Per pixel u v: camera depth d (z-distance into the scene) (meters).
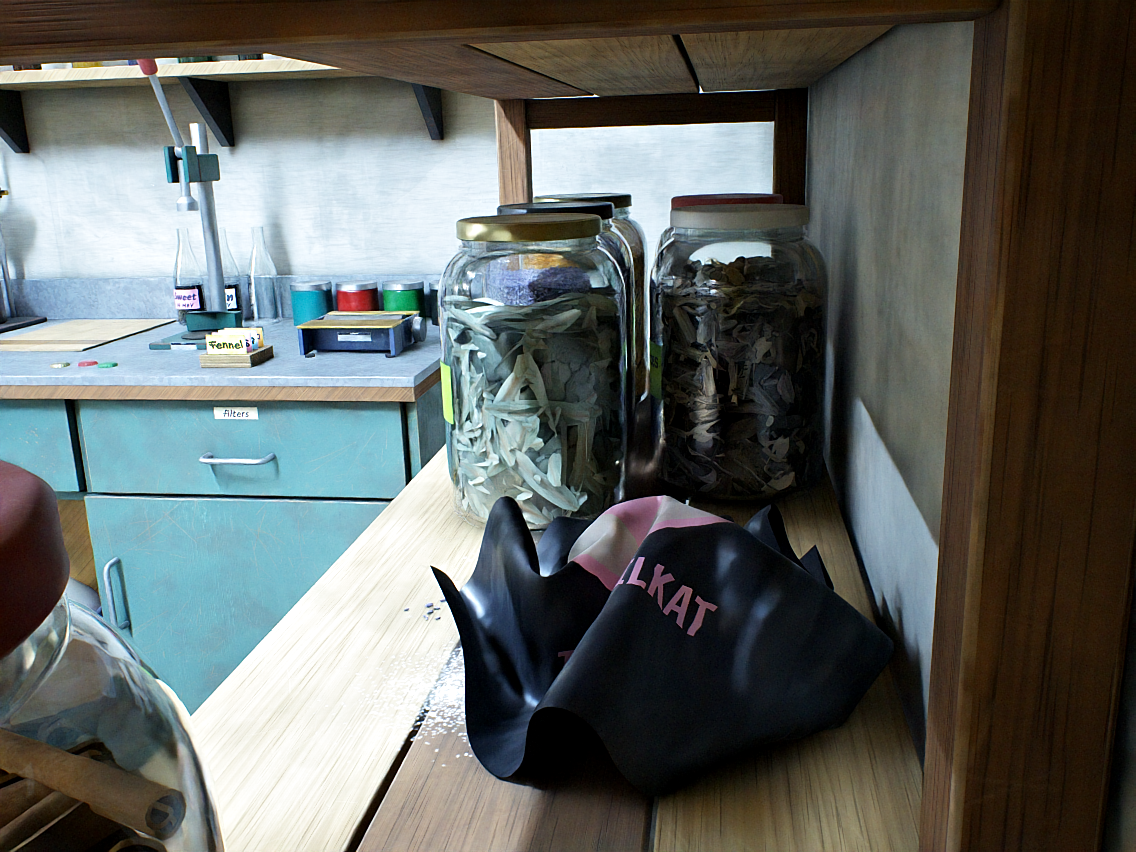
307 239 2.170
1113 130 0.228
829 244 1.041
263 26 0.257
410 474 1.667
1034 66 0.227
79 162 2.199
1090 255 0.235
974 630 0.263
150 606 1.781
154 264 2.235
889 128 0.668
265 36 0.258
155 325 2.125
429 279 2.137
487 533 0.609
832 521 0.841
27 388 1.682
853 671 0.539
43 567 0.154
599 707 0.464
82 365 1.740
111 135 2.173
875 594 0.710
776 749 0.527
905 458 0.599
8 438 1.737
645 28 0.248
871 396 0.738
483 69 0.837
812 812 0.476
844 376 0.902
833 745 0.529
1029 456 0.249
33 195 2.234
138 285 2.234
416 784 0.507
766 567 0.533
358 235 2.152
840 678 0.535
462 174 2.087
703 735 0.496
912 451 0.577
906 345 0.599
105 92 2.151
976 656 0.264
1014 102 0.230
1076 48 0.225
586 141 2.035
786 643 0.524
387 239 2.145
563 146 2.044
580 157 2.044
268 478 1.685
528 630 0.558
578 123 1.328
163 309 2.240
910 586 0.579
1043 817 0.273
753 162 1.999
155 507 1.729
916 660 0.560
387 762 0.526
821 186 1.132
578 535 0.703
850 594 0.705
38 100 2.176
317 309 2.073
